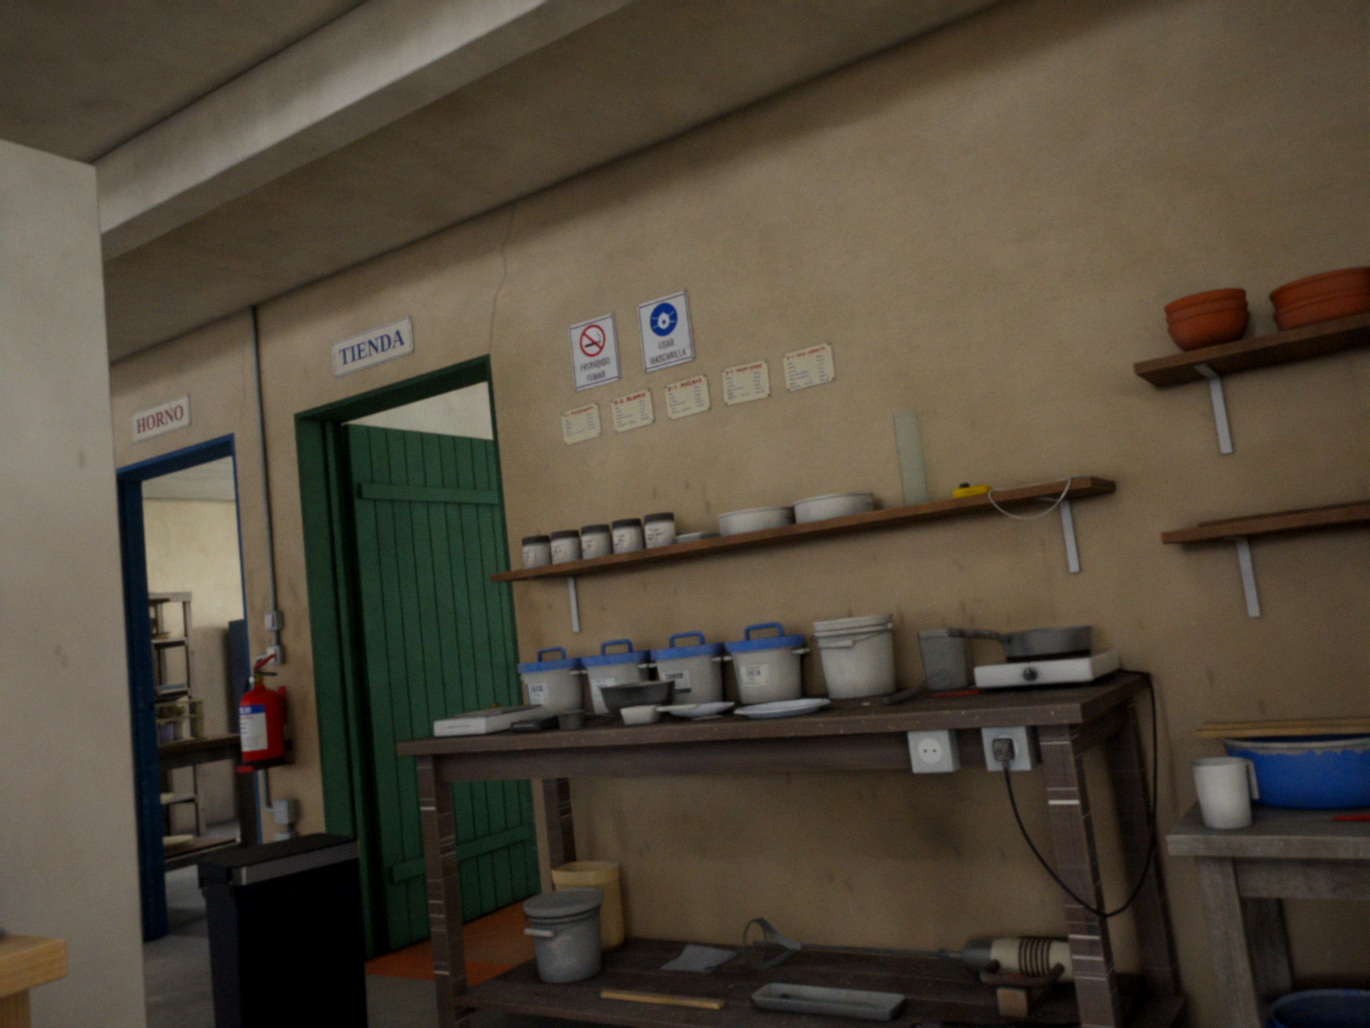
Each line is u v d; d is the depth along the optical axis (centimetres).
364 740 425.1
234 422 444.2
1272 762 206.3
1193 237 251.3
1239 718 243.5
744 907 310.1
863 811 291.3
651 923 327.1
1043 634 239.4
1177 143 253.8
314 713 412.6
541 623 353.6
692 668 297.6
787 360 307.1
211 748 544.9
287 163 273.1
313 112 254.1
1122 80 260.8
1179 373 239.8
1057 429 266.6
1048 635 239.1
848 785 293.8
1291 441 239.5
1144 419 255.9
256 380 434.4
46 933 171.1
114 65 260.4
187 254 378.8
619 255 340.5
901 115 290.9
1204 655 247.6
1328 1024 211.6
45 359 184.4
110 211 299.4
